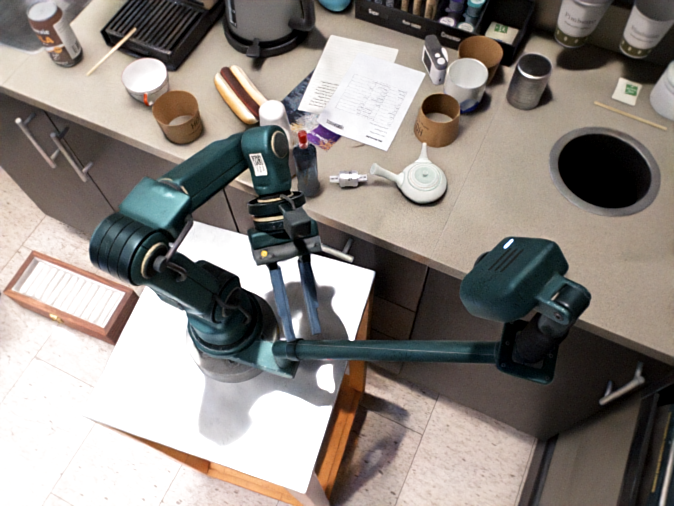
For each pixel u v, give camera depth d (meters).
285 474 0.871
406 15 1.178
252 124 1.119
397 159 1.074
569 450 1.436
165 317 0.989
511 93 1.109
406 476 1.685
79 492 1.681
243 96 1.101
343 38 1.217
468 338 1.247
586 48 1.192
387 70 1.174
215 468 1.562
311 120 1.119
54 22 1.101
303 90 1.155
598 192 1.337
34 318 1.931
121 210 0.566
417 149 1.084
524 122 1.108
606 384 1.132
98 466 1.713
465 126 1.106
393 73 1.170
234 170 0.662
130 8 1.221
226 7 1.160
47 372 1.846
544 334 0.542
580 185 1.354
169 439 0.897
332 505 1.652
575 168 1.338
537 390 1.321
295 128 1.111
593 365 1.089
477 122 1.110
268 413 0.912
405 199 1.034
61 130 1.289
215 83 1.118
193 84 1.168
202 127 1.118
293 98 1.146
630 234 0.993
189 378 0.940
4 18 1.466
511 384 1.363
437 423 1.750
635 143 1.078
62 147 1.258
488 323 1.140
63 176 1.554
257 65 1.188
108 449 1.735
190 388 0.933
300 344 0.784
